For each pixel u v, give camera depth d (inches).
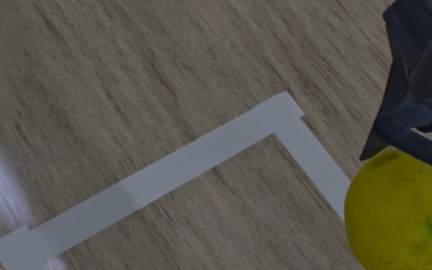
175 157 22.97
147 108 23.78
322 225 22.44
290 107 24.55
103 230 21.37
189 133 23.51
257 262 21.52
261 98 24.60
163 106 23.90
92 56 24.56
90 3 25.75
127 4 25.94
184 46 25.29
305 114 24.51
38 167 22.13
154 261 21.10
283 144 23.77
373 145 12.73
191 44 25.38
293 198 22.80
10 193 21.54
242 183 22.83
